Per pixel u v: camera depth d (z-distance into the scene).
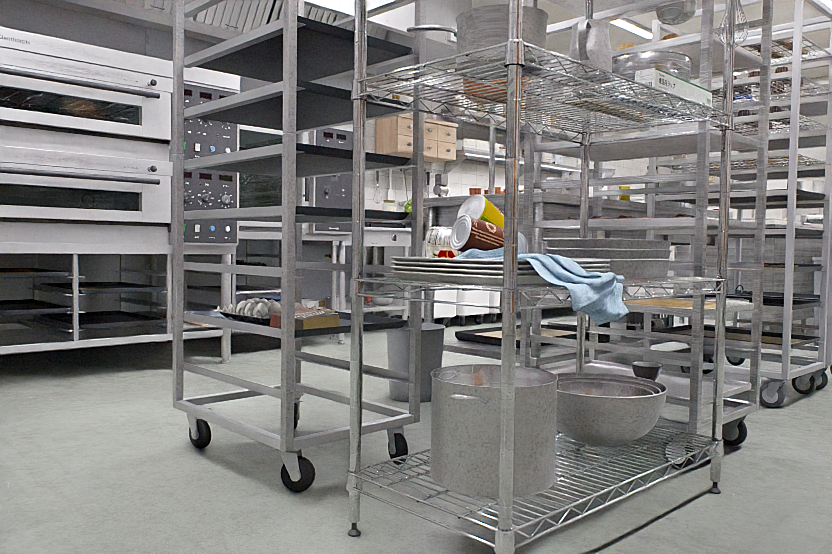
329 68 2.149
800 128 3.132
